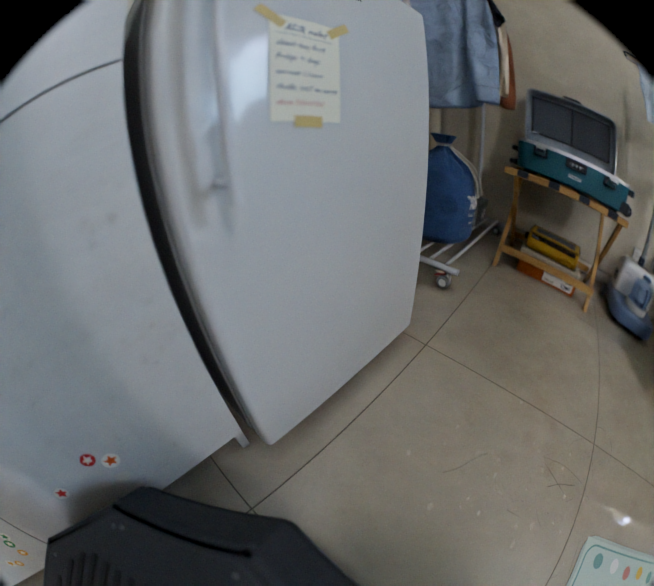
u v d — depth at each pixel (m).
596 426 0.445
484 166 1.266
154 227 0.302
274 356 0.386
